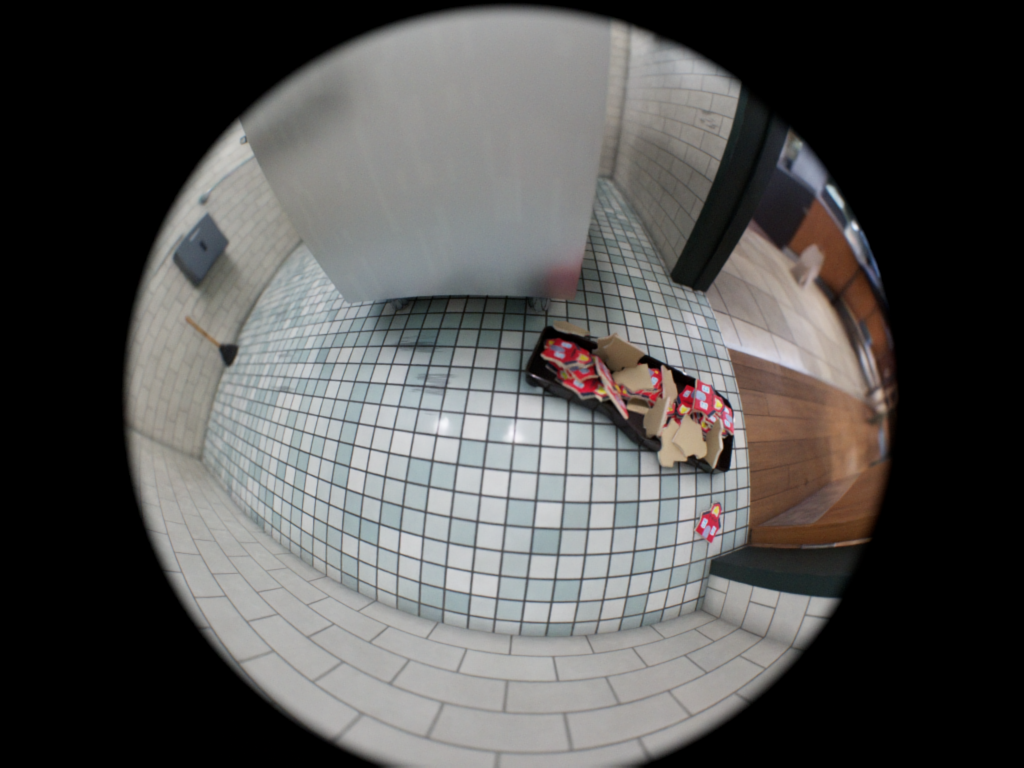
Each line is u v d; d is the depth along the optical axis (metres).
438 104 0.136
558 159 0.219
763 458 0.414
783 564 0.148
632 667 0.178
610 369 0.528
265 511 0.418
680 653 0.168
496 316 0.606
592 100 0.120
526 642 0.302
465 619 0.347
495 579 0.384
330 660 0.116
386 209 0.301
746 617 0.151
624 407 0.444
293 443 0.501
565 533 0.414
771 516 0.344
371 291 0.506
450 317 0.614
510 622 0.343
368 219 0.315
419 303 0.643
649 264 0.684
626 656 0.214
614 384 0.453
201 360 0.486
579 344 0.540
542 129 0.177
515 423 0.501
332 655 0.129
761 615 0.118
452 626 0.336
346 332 0.628
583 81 0.094
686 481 0.428
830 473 0.309
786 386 0.485
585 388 0.462
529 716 0.102
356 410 0.529
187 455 0.365
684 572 0.346
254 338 0.704
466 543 0.414
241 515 0.370
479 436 0.494
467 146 0.207
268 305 0.788
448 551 0.408
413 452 0.487
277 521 0.411
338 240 0.347
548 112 0.150
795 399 0.462
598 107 0.128
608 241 0.733
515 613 0.352
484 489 0.454
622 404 0.442
